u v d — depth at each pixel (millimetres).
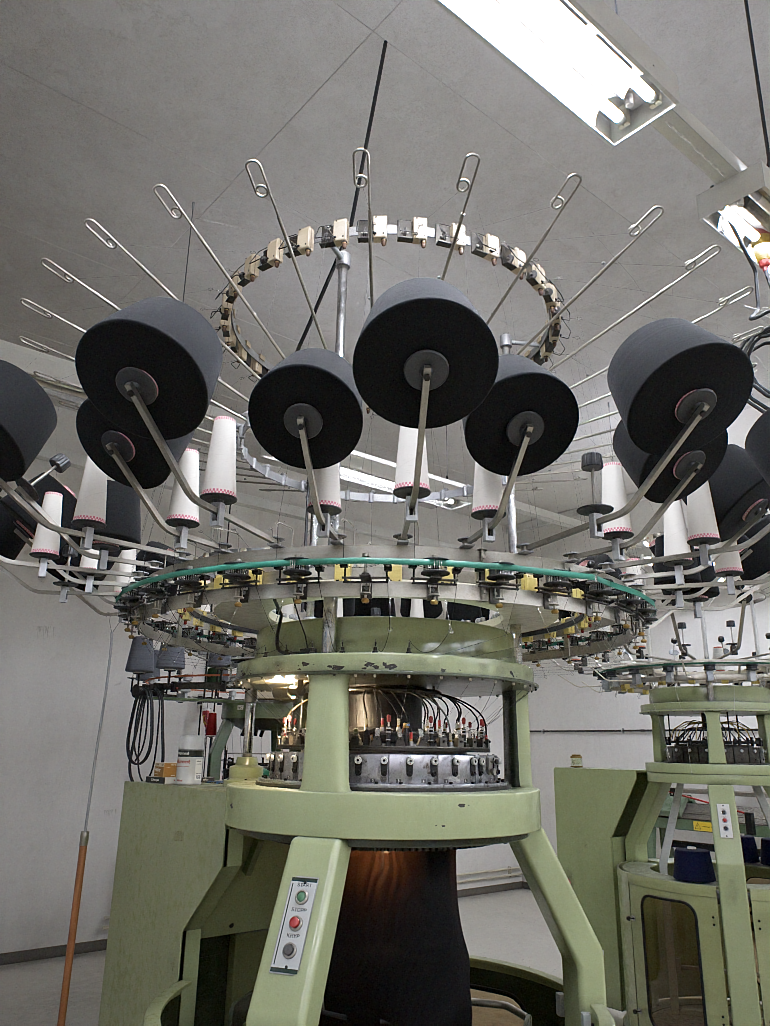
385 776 2027
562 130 3914
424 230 2231
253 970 2599
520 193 4362
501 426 1521
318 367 1454
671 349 1362
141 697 4875
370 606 3692
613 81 2007
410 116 3843
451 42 3437
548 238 4740
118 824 6763
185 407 1395
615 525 1794
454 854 2223
